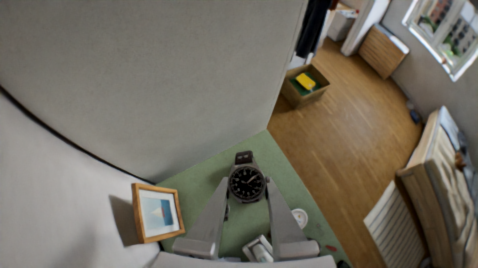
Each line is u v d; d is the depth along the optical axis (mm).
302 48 1187
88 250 157
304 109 1574
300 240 99
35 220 88
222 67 318
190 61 267
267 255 291
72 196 189
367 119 1545
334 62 1954
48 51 106
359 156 1347
